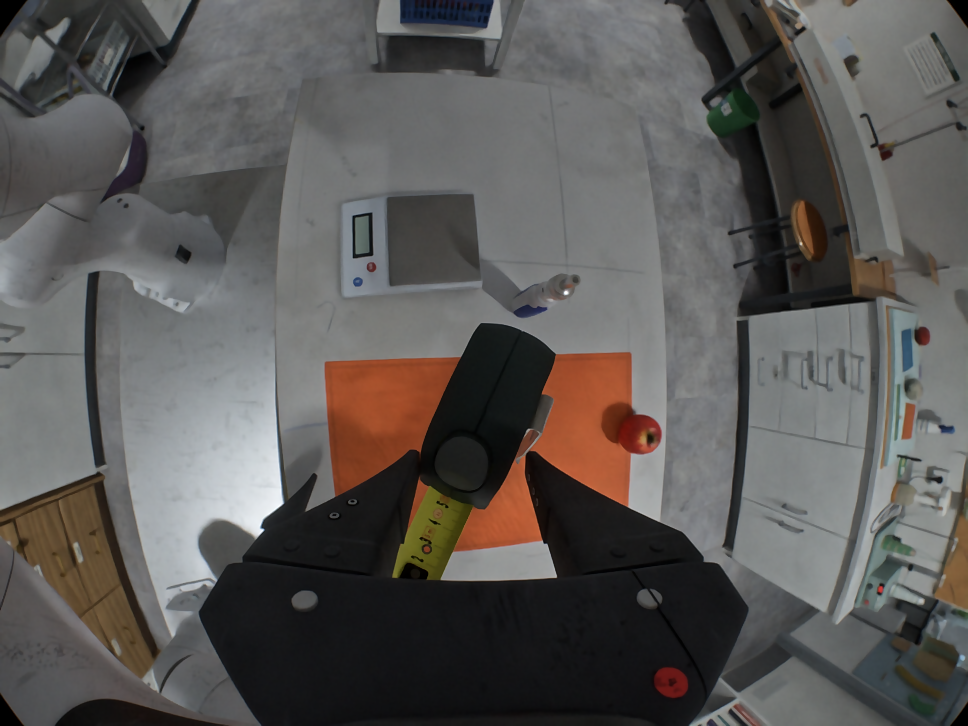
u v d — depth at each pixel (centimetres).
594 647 5.3
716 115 157.2
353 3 126.8
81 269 25.0
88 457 96.7
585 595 6.6
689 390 162.4
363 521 10.1
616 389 55.6
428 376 50.1
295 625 5.3
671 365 159.9
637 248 56.2
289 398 46.5
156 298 50.0
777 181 151.0
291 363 46.5
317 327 47.2
